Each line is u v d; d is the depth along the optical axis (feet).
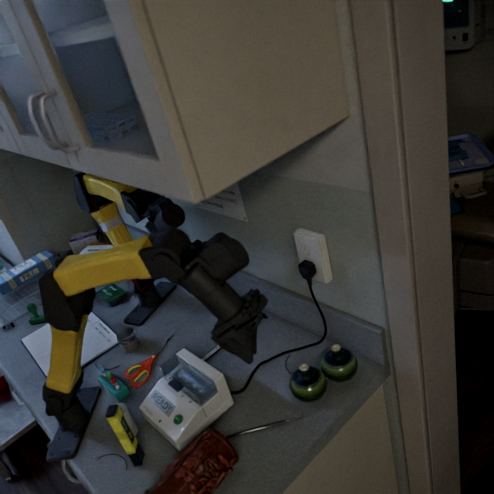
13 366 4.562
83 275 2.803
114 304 5.066
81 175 4.154
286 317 4.141
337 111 2.557
